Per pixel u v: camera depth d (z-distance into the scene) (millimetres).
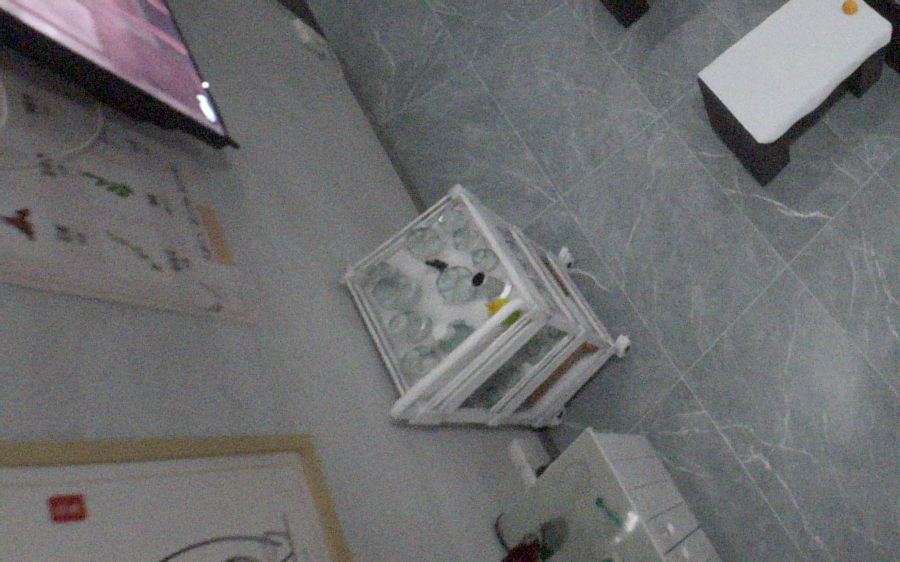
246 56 1893
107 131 1141
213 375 965
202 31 1761
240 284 1144
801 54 2255
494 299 1440
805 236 2300
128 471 766
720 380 2025
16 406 718
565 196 2393
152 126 1257
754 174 2373
